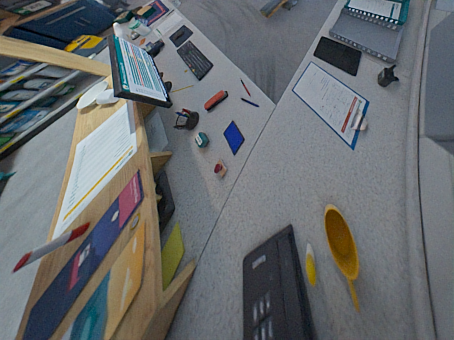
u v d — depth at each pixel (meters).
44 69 1.954
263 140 0.714
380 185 0.569
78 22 3.170
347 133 0.662
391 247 0.510
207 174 0.691
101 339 0.451
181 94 0.983
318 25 2.113
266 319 0.479
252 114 0.797
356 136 0.651
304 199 0.582
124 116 0.787
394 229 0.523
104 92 0.854
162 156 0.730
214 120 0.825
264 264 0.522
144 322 0.443
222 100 0.887
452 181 0.442
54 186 1.646
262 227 0.571
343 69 0.835
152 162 0.697
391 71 0.690
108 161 0.673
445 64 0.400
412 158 0.564
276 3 2.255
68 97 2.201
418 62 0.750
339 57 0.887
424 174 0.526
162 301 0.475
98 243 0.539
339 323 0.476
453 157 0.453
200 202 0.647
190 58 1.152
